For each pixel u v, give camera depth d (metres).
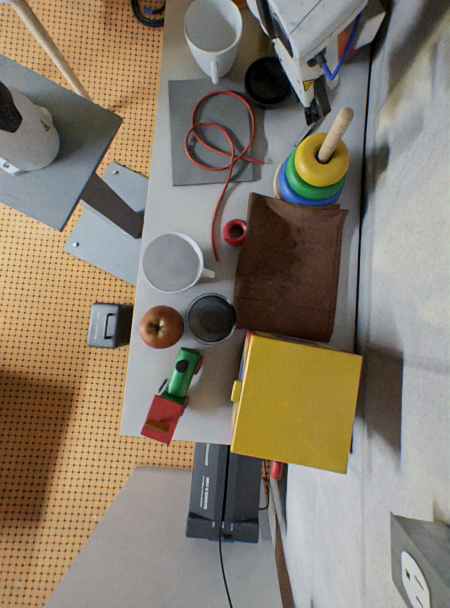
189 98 0.456
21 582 1.106
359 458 0.391
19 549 1.116
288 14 0.214
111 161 1.245
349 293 0.433
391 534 0.240
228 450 0.798
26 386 1.169
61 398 1.164
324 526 0.508
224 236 0.422
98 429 1.153
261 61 0.440
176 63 0.467
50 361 1.178
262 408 0.285
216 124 0.452
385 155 0.388
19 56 1.299
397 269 0.333
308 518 0.602
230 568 0.736
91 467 1.140
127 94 1.286
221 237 0.441
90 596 0.653
